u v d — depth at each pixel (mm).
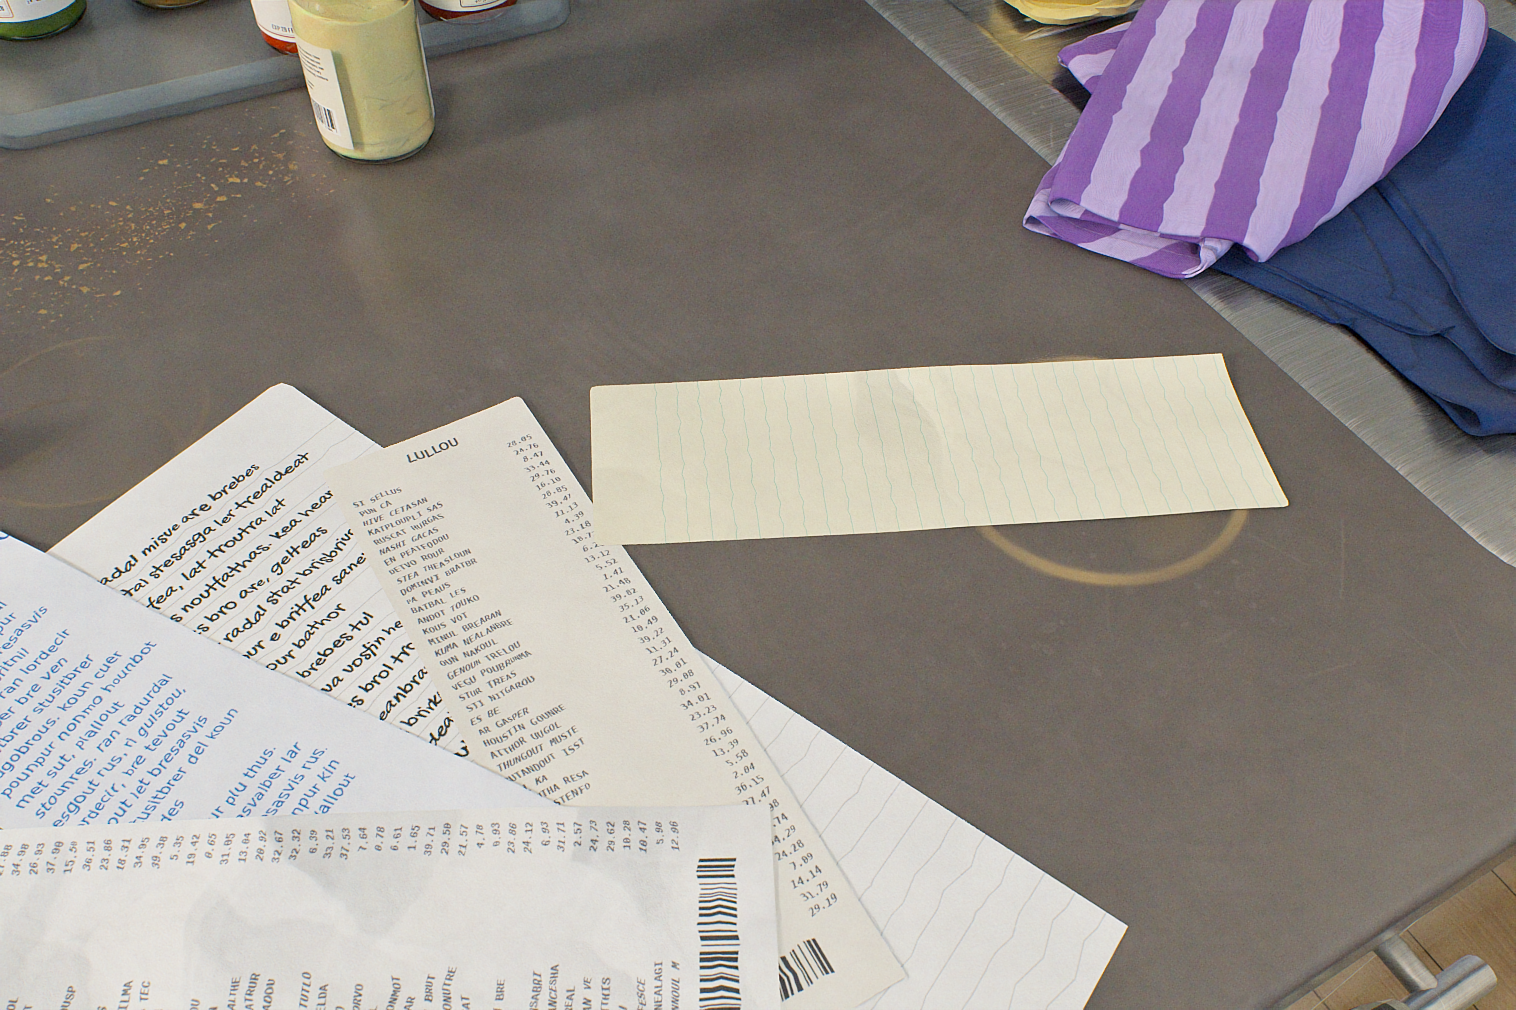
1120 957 302
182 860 306
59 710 331
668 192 480
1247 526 388
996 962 300
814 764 331
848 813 322
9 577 355
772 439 402
